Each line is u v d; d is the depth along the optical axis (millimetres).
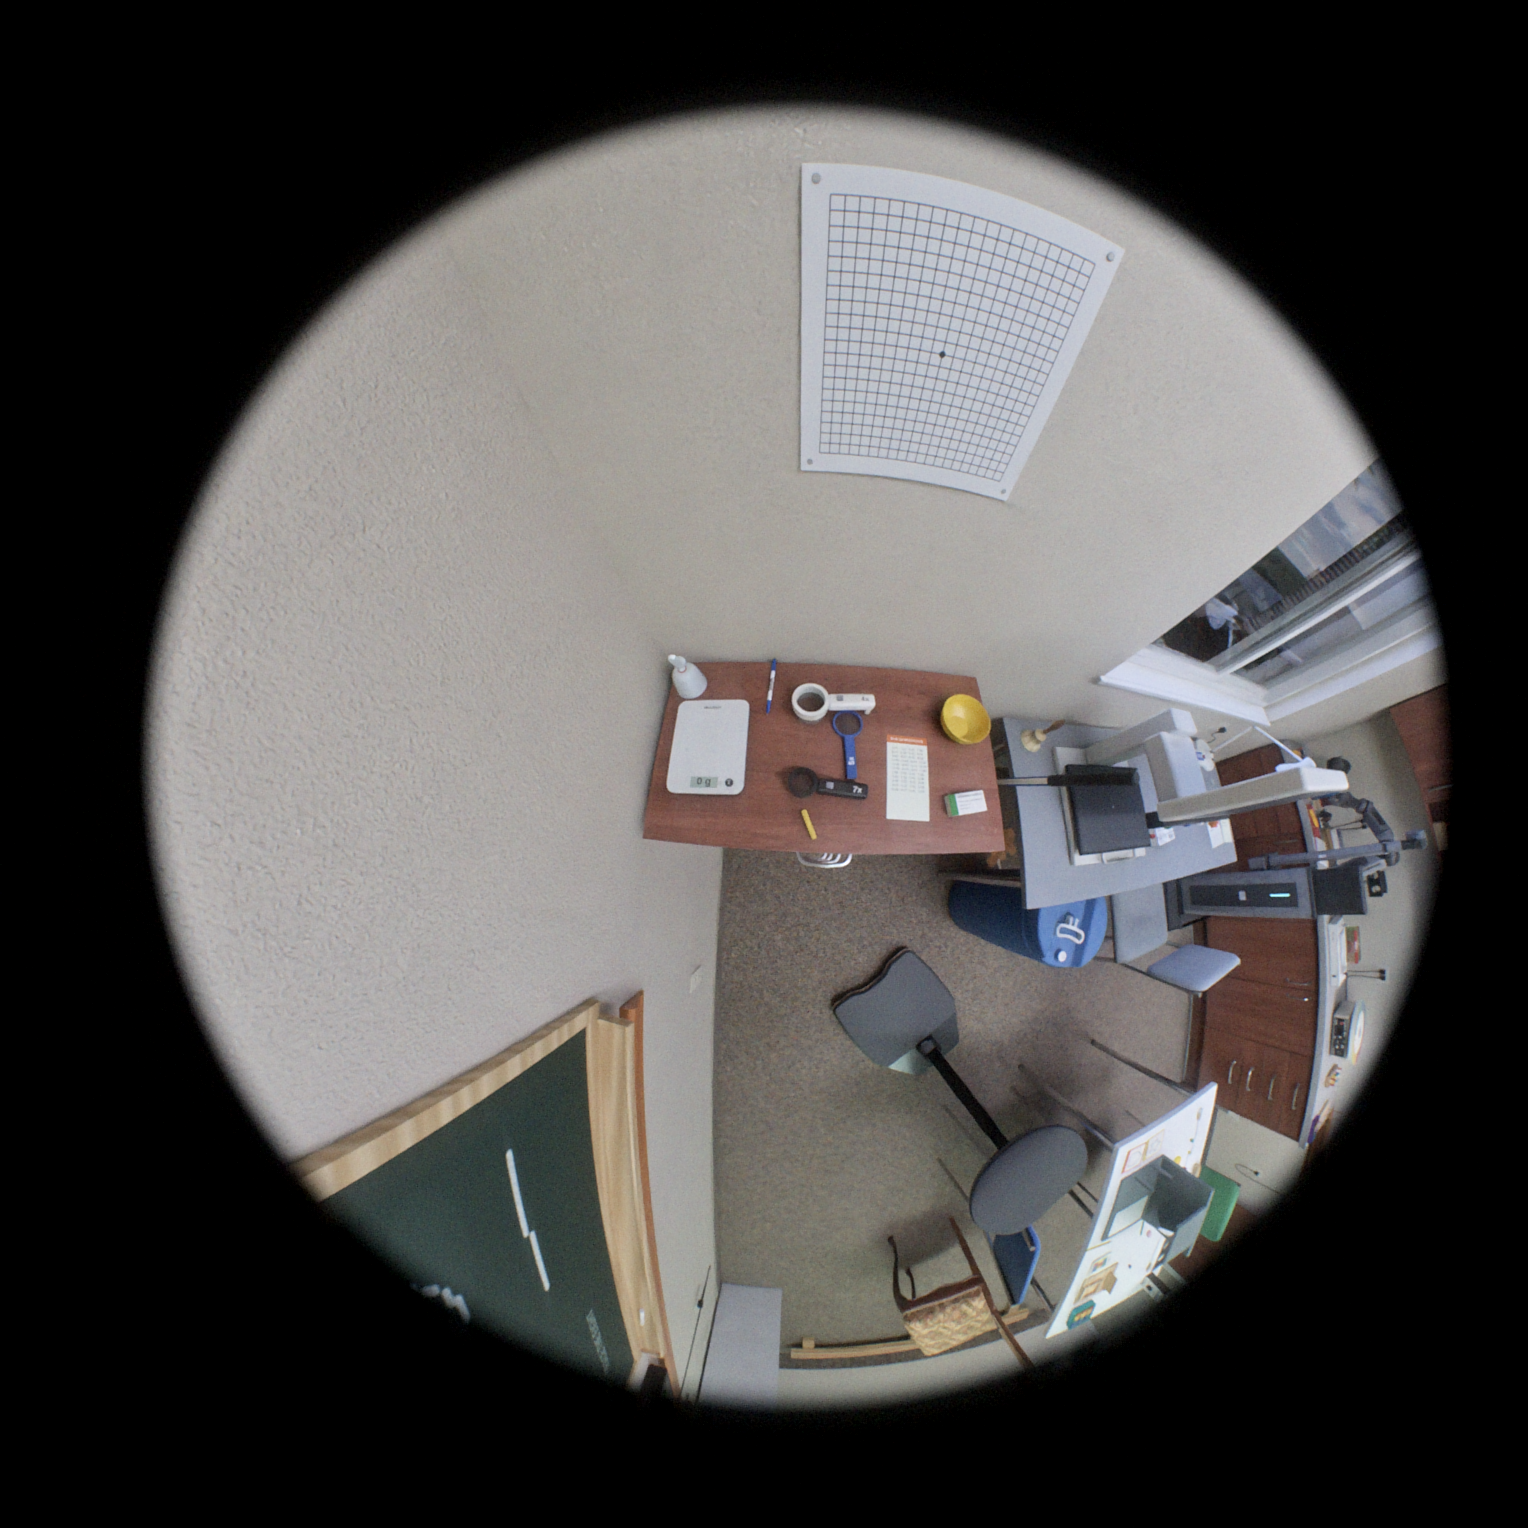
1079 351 107
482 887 232
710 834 573
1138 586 348
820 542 411
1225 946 832
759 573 475
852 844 565
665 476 302
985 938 1031
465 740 220
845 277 102
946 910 1322
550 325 106
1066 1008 1085
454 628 192
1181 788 449
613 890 498
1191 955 605
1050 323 96
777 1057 1091
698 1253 420
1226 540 196
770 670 697
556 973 322
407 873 151
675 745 616
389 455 78
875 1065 1066
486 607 223
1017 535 342
